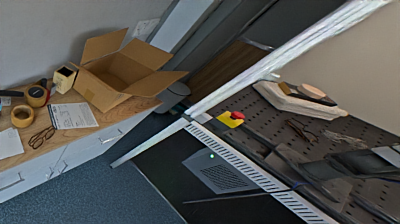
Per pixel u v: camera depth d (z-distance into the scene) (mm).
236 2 1032
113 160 1426
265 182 552
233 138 618
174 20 1501
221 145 624
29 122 578
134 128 1683
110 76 832
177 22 1450
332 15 380
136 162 1178
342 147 645
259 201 1045
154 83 550
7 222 1079
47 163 692
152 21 784
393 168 401
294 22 1195
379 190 533
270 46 1321
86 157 1063
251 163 576
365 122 753
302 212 501
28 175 717
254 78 515
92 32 689
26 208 1140
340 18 376
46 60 701
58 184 1262
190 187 1080
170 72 608
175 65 1446
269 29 1300
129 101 722
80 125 613
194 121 697
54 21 568
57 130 592
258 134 639
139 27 777
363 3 351
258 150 612
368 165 432
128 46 751
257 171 559
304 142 651
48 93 722
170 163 1189
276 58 471
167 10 777
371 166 428
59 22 580
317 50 805
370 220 470
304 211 496
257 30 1354
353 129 718
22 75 710
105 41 646
